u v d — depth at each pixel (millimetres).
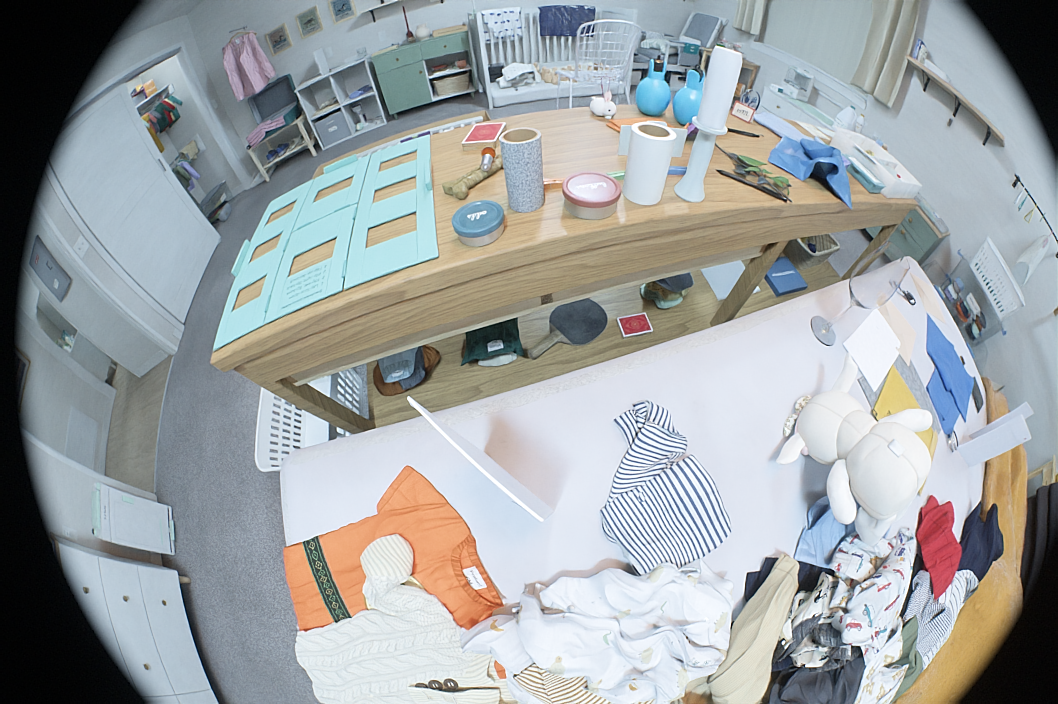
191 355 1178
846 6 678
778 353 457
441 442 408
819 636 189
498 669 243
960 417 341
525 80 2233
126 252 684
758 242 502
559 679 227
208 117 1284
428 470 389
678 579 281
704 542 307
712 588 268
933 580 162
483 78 2181
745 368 447
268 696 370
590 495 372
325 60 1675
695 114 499
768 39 1631
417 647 255
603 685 213
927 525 247
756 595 266
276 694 395
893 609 154
